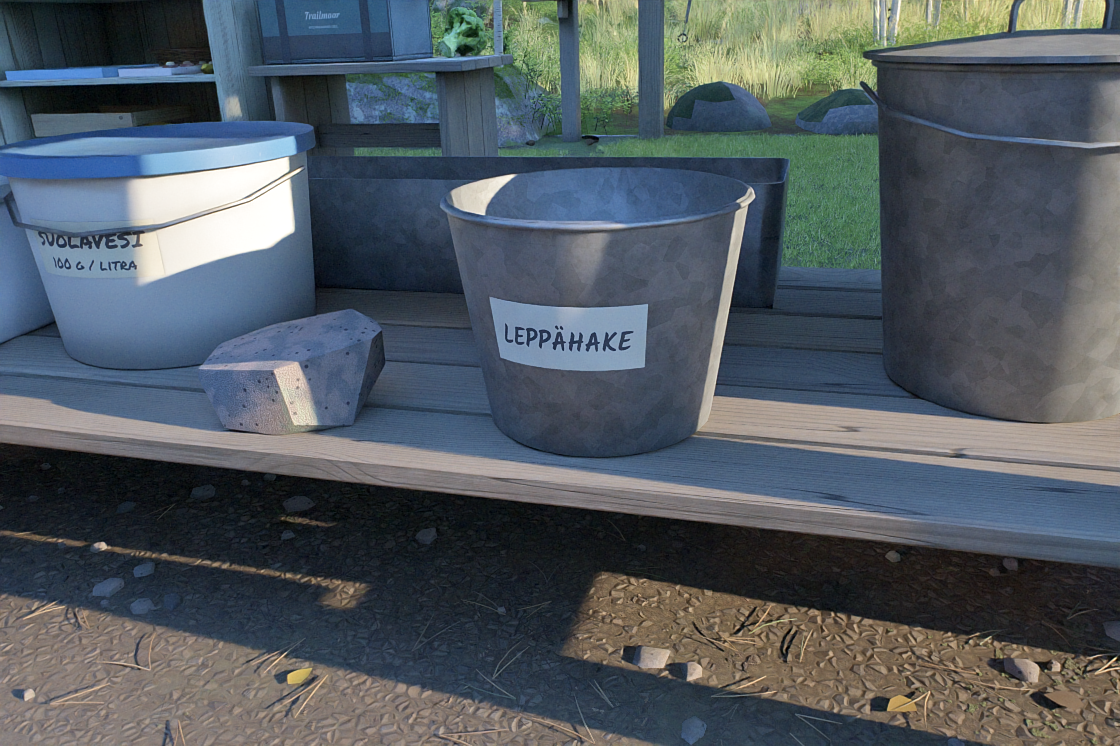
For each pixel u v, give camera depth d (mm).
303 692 727
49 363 837
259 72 2604
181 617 828
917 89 606
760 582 848
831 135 3953
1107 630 761
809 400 694
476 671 743
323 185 1000
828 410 676
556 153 3710
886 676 721
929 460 596
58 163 721
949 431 635
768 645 763
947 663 733
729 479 581
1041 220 577
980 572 850
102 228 751
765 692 709
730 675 729
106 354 807
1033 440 617
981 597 813
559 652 762
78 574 900
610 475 592
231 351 690
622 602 825
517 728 681
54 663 773
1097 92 534
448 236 982
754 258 899
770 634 776
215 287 797
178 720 698
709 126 4216
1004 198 583
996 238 596
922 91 602
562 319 564
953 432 633
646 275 551
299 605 839
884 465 592
